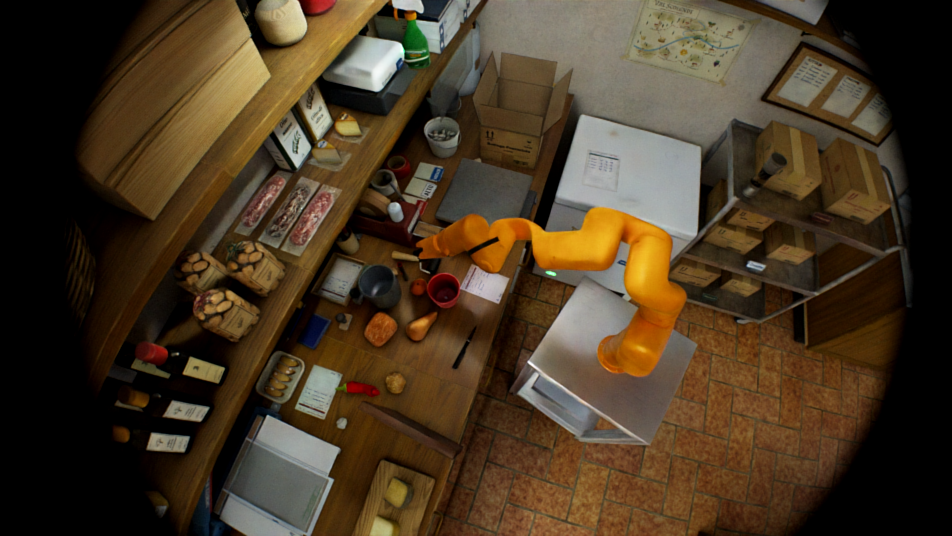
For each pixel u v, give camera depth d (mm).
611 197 1545
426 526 969
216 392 699
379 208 1240
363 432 1084
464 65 1617
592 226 742
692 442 1866
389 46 981
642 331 822
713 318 2194
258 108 544
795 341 2120
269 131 551
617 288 2094
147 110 399
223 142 511
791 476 1757
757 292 2112
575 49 1580
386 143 1011
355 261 1330
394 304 1241
